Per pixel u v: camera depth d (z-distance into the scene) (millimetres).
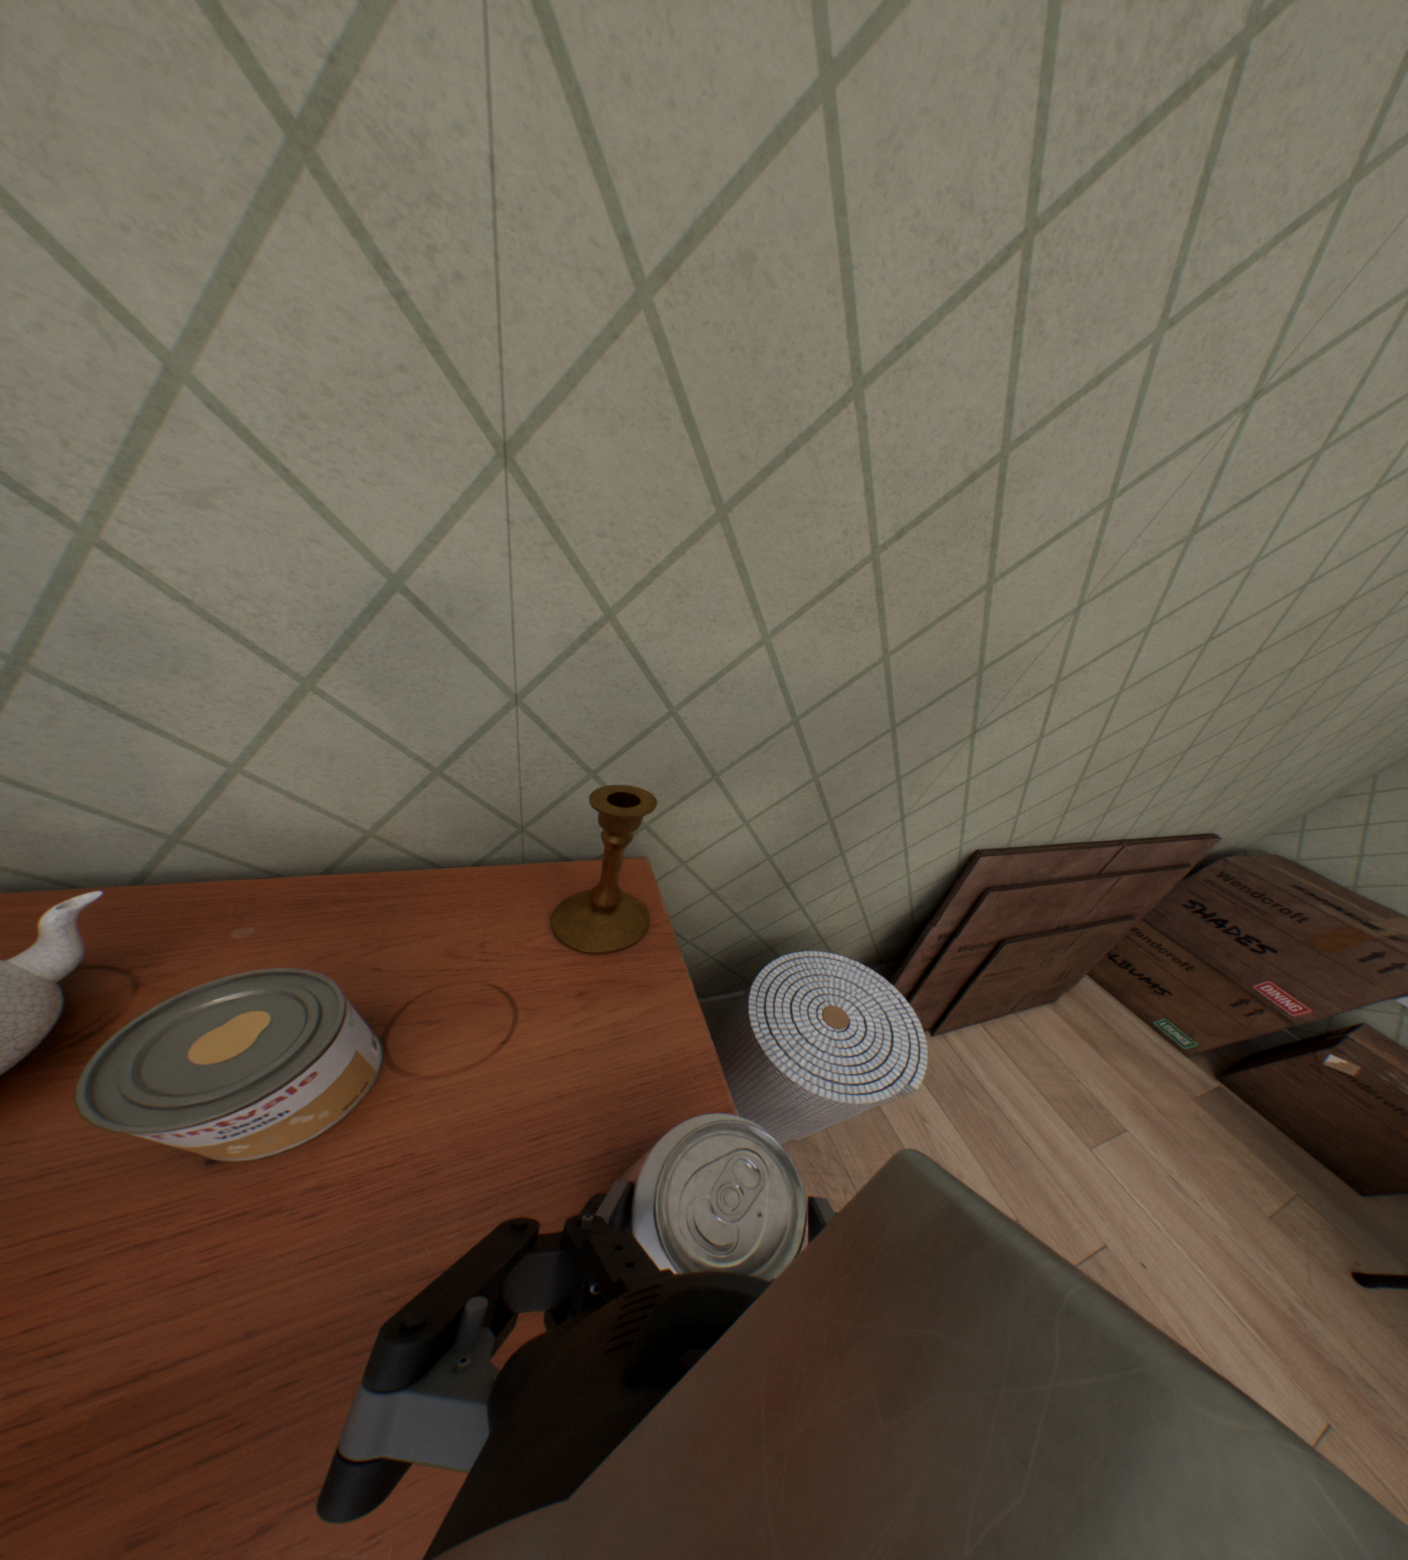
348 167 178
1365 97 242
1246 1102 1235
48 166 162
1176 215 256
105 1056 204
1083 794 802
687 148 196
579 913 420
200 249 182
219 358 203
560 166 190
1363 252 295
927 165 218
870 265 237
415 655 320
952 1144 987
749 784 527
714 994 1069
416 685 336
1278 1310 848
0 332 184
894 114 204
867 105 200
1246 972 1208
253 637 285
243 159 171
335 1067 238
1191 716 697
